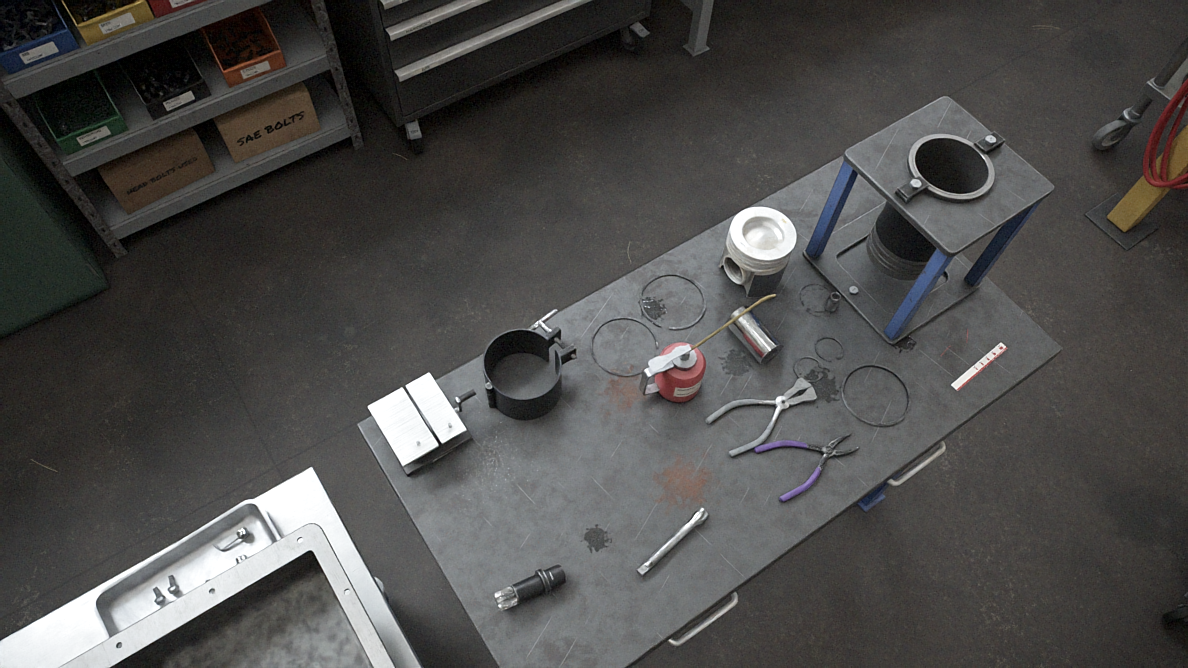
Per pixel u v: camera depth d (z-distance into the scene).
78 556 2.219
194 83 2.434
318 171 2.904
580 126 3.039
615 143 3.002
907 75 3.218
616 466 1.474
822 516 1.437
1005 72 3.243
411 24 2.495
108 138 2.404
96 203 2.662
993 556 2.282
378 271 2.701
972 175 1.483
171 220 2.784
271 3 2.712
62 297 2.538
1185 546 2.307
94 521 2.268
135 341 2.550
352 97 3.085
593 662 1.309
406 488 1.444
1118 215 2.835
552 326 1.614
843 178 1.497
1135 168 3.010
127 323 2.581
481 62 2.807
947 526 2.322
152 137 2.454
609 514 1.430
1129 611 2.214
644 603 1.356
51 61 2.138
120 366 2.506
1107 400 2.532
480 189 2.881
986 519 2.334
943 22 3.380
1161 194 2.685
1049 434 2.470
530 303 2.654
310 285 2.668
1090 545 2.303
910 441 1.511
